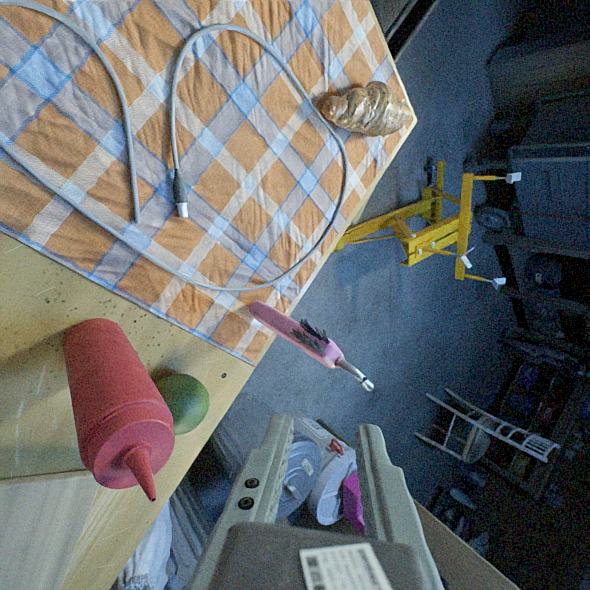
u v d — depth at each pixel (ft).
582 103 6.165
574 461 12.268
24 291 0.906
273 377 5.641
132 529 1.321
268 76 1.163
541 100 6.580
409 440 9.751
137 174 0.996
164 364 1.217
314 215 1.459
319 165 1.403
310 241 1.485
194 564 3.464
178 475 1.389
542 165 6.159
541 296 10.174
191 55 0.997
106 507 1.227
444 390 10.381
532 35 6.962
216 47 1.036
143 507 1.325
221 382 1.397
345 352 6.700
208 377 1.350
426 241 4.529
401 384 8.530
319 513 4.773
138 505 1.308
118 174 0.966
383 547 0.166
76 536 1.139
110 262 1.012
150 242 1.066
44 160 0.857
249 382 5.340
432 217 6.828
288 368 5.808
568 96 6.248
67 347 0.926
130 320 1.100
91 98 0.882
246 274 1.327
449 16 5.936
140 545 2.622
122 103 0.914
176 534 3.770
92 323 0.985
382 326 7.274
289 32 1.168
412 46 5.572
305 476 4.420
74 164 0.897
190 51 0.992
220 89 1.073
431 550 4.560
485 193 8.565
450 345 9.752
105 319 1.036
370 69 1.435
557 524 11.706
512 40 7.417
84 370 0.768
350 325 6.564
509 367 14.060
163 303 1.147
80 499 1.113
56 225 0.907
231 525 0.304
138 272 1.069
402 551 0.165
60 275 0.947
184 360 1.262
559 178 6.174
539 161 6.133
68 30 0.818
